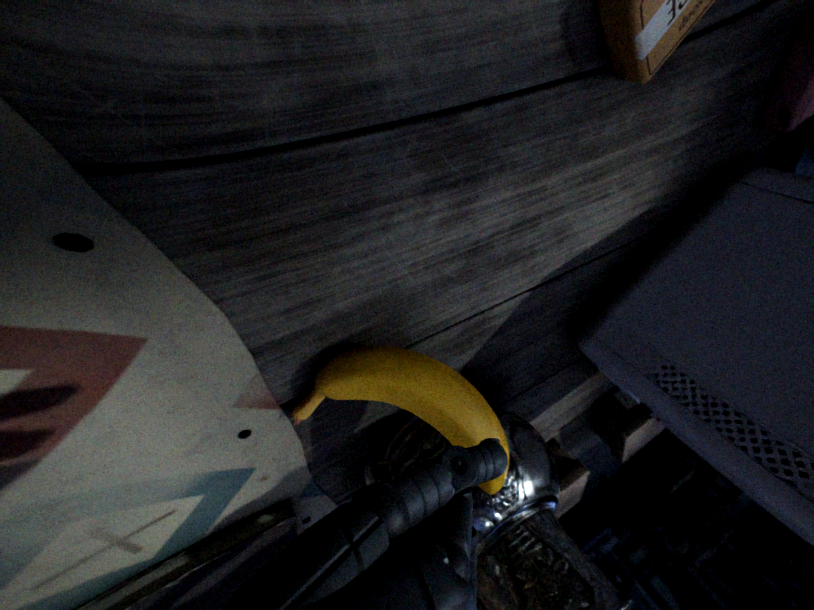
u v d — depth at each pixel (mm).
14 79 165
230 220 210
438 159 253
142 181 187
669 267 430
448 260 307
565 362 527
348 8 190
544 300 413
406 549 116
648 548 5160
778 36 371
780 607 4271
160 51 171
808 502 330
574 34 259
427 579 110
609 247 422
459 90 236
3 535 257
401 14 202
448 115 242
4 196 176
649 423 653
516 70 249
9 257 186
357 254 260
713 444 364
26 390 216
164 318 221
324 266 253
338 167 223
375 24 198
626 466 5050
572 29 256
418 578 108
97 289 201
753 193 416
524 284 378
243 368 263
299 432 328
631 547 4722
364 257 264
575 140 308
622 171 361
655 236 461
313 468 365
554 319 447
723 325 389
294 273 245
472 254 317
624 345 426
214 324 236
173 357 236
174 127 182
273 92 191
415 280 300
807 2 366
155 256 203
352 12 192
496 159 278
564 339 488
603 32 265
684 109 358
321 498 396
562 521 2513
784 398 352
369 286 280
